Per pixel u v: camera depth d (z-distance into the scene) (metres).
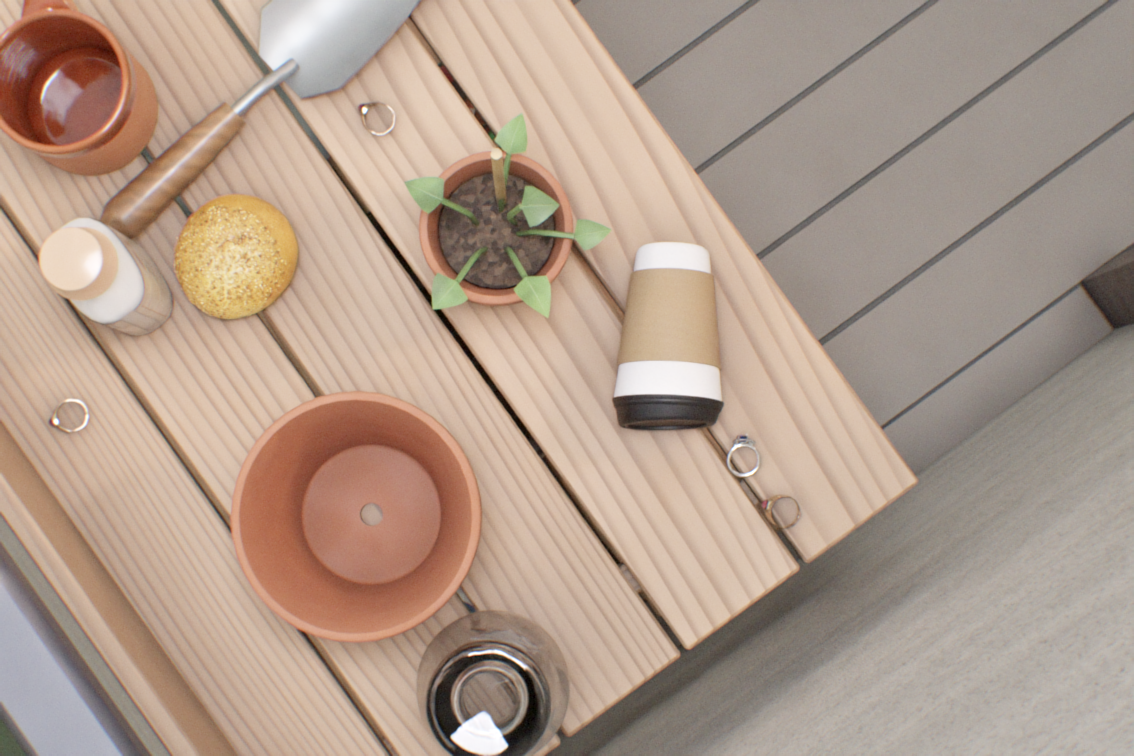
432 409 1.379
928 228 2.103
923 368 2.096
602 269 1.383
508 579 1.374
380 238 1.386
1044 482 1.483
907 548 1.638
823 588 1.753
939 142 2.106
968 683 1.047
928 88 2.109
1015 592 1.183
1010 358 2.097
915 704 1.085
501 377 1.380
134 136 1.345
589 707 1.371
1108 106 2.108
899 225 2.103
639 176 1.386
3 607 1.230
